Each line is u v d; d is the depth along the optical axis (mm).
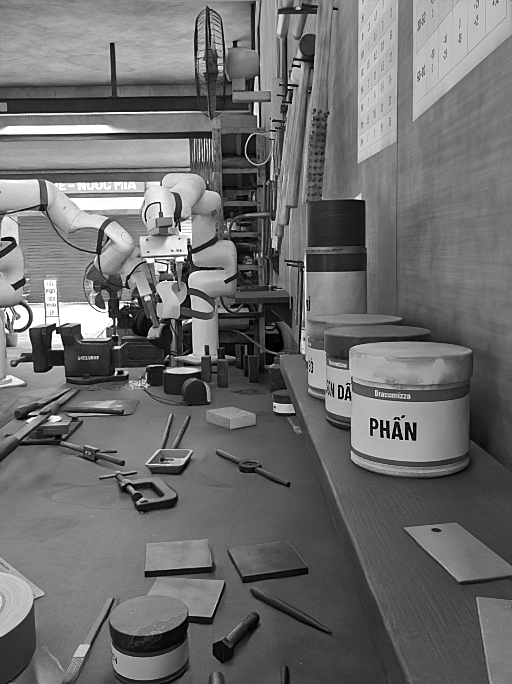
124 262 2005
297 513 997
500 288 381
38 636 684
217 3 6130
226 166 3946
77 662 627
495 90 382
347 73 896
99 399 1827
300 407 535
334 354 459
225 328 2997
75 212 1952
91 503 1053
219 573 813
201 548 864
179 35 6998
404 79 590
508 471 368
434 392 352
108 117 9041
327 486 364
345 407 457
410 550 273
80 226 1940
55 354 2092
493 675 189
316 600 745
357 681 603
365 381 368
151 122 9058
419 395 352
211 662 635
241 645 662
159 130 9072
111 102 7281
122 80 8732
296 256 1782
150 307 1921
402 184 605
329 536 913
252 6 6160
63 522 979
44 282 11634
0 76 8436
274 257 3255
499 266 381
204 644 665
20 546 899
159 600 649
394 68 624
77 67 8101
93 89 8995
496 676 189
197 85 2444
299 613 702
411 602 232
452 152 461
